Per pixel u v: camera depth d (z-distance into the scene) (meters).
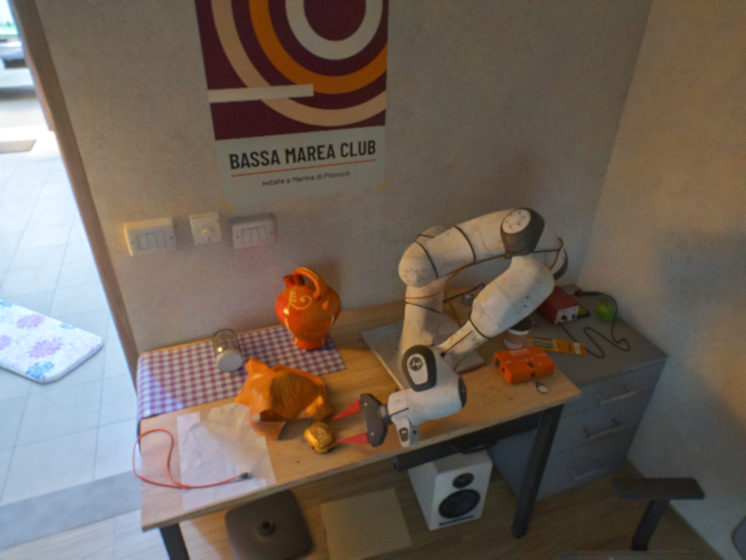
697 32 1.543
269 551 1.813
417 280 1.360
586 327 1.915
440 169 1.694
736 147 1.495
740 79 1.451
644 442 2.033
